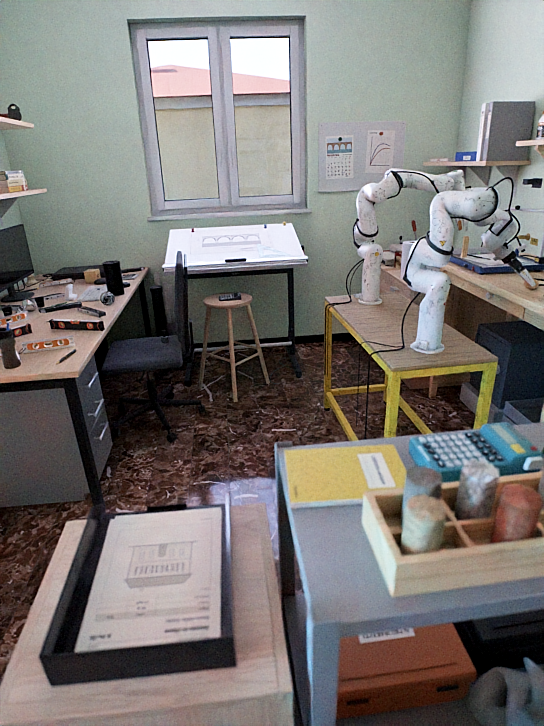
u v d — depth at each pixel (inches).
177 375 136.58
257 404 118.24
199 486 88.70
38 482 83.35
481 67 120.22
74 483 84.22
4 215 121.37
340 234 143.68
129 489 88.55
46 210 131.90
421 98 130.36
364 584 23.81
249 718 24.13
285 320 153.14
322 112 129.30
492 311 116.00
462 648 33.59
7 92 119.10
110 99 122.50
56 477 83.31
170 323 139.63
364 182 137.71
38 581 68.79
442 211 64.90
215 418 112.48
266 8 117.85
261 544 32.91
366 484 30.56
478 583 23.30
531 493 23.48
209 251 123.32
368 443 35.82
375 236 91.66
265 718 24.28
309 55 123.25
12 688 23.82
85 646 25.74
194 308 148.26
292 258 118.51
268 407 116.57
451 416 108.97
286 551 40.36
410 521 22.58
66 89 120.40
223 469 93.43
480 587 23.27
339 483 30.77
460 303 114.20
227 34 121.69
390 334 79.66
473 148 128.15
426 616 22.33
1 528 79.55
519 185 109.55
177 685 23.87
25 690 23.72
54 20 113.92
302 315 153.06
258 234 131.90
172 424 110.59
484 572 23.01
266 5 117.57
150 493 87.25
